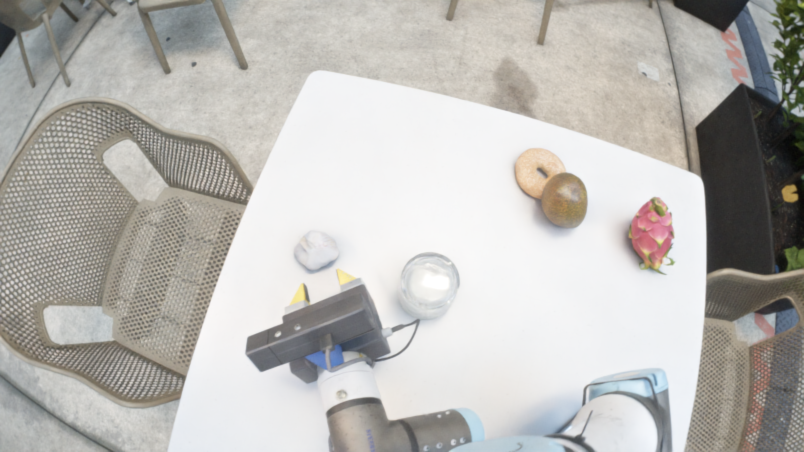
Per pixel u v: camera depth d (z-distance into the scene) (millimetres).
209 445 462
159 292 826
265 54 1648
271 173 612
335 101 661
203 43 1690
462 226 584
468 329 532
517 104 1556
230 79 1598
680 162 1485
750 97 1218
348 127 642
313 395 496
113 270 837
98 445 1036
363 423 338
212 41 1692
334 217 587
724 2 1671
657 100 1603
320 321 336
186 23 1754
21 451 958
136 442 1060
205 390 491
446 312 540
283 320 447
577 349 520
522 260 567
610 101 1584
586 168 623
